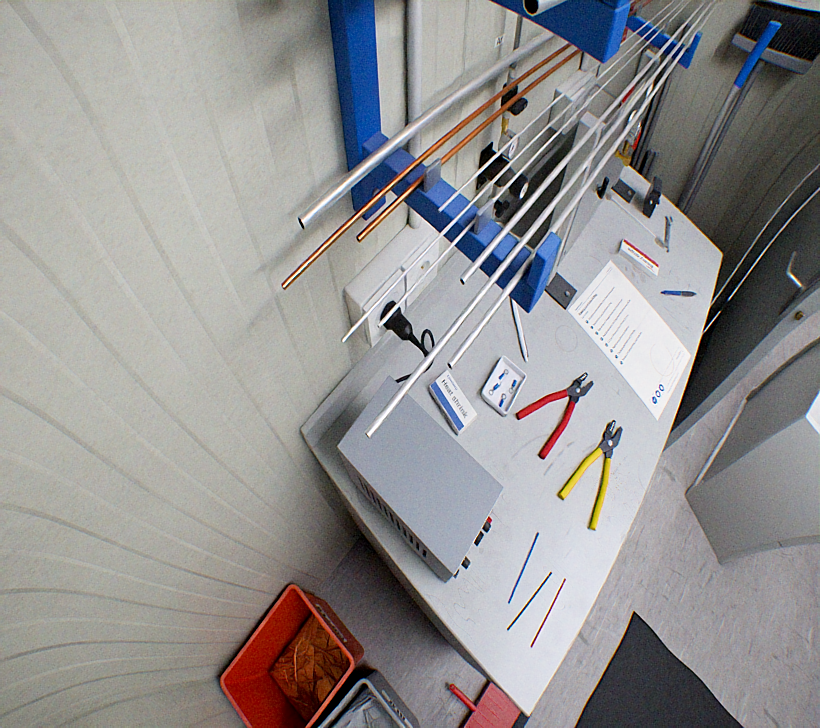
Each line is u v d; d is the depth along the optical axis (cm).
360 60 36.3
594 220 100.4
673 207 104.5
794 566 137.7
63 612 39.2
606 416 77.7
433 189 39.9
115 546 43.4
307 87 36.5
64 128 19.9
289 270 48.8
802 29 93.8
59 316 25.5
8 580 31.1
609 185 94.5
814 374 109.0
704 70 122.3
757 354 93.1
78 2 17.5
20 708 41.0
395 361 83.3
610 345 84.5
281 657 127.9
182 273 35.7
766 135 115.4
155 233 30.9
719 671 123.2
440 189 39.9
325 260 53.7
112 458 37.5
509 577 65.8
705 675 123.2
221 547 68.6
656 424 76.6
